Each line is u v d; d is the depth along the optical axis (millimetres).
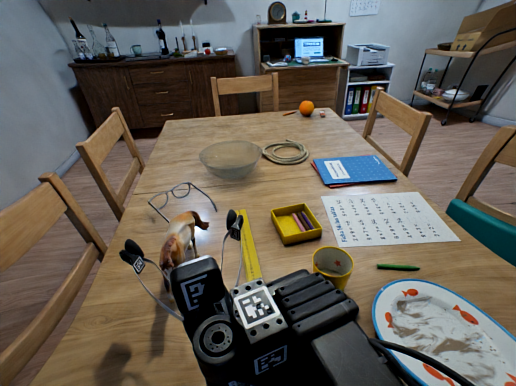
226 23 2983
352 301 222
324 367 188
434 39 3372
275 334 204
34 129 2293
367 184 863
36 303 1419
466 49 2846
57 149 2516
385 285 533
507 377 427
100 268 619
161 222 748
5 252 568
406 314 493
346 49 3295
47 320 629
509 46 2789
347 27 3159
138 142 3093
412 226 693
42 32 2664
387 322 472
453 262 594
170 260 438
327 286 240
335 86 3072
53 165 2438
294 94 3062
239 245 663
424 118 956
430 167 2385
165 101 2934
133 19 2857
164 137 1249
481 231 824
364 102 3316
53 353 478
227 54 2782
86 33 2886
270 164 998
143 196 856
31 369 1191
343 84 3210
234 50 3147
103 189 938
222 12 2920
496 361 441
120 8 2802
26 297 1455
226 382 226
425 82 3409
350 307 218
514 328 491
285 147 1113
